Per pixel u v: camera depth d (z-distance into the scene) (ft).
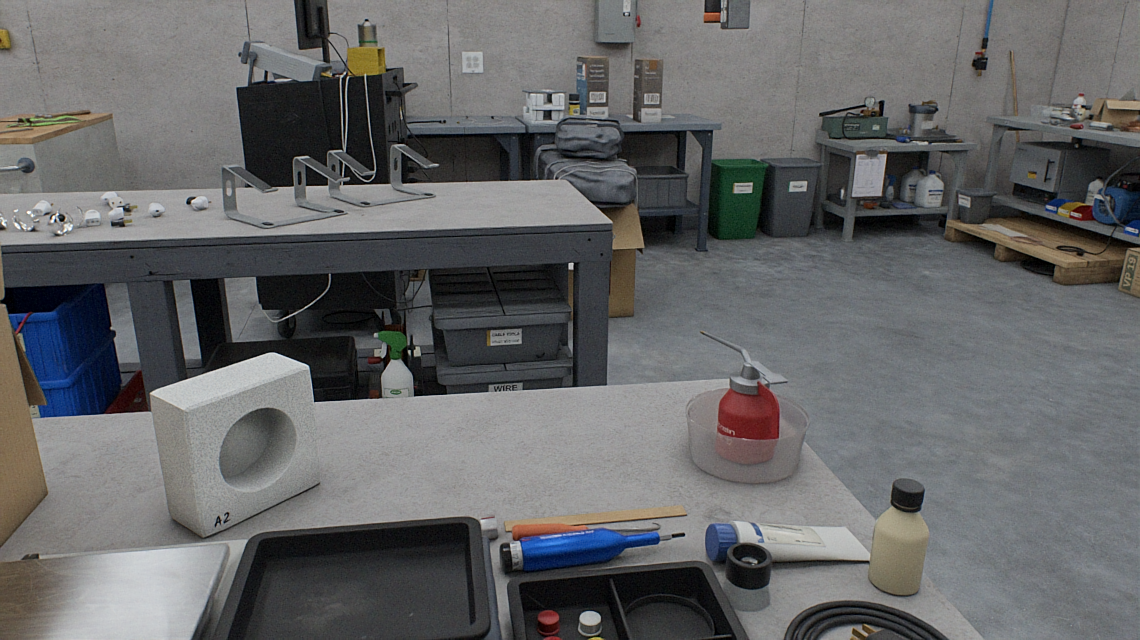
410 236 7.326
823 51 19.437
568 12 18.086
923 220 21.345
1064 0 20.164
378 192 8.935
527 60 18.245
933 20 19.701
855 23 19.368
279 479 3.063
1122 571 7.513
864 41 19.547
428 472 3.320
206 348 9.309
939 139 19.272
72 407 7.439
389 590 2.113
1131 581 7.377
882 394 11.133
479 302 8.069
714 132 19.568
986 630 6.759
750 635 2.440
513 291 8.415
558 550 2.693
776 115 19.721
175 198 8.544
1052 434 10.062
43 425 3.685
